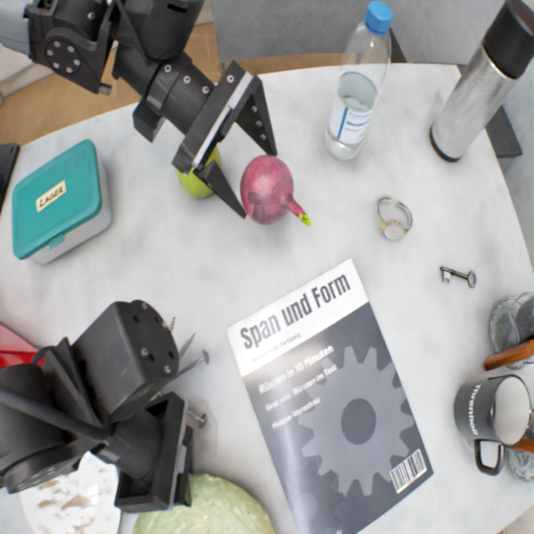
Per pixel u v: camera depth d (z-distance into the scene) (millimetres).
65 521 349
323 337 430
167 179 490
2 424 139
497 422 373
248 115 342
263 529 331
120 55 253
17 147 499
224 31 665
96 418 187
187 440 299
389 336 435
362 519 368
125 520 361
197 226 471
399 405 407
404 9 1290
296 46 726
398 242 472
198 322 435
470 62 377
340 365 421
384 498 375
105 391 200
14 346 336
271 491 381
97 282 445
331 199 487
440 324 441
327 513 370
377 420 402
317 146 511
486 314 445
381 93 547
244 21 653
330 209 482
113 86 1460
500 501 369
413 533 364
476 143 529
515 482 376
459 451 393
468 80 386
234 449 394
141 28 220
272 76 548
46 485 360
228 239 466
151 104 284
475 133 436
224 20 643
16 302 432
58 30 201
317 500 375
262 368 418
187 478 273
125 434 241
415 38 1267
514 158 801
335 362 422
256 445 396
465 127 433
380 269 460
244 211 370
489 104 378
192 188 438
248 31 675
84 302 437
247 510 338
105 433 184
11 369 157
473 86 380
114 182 488
